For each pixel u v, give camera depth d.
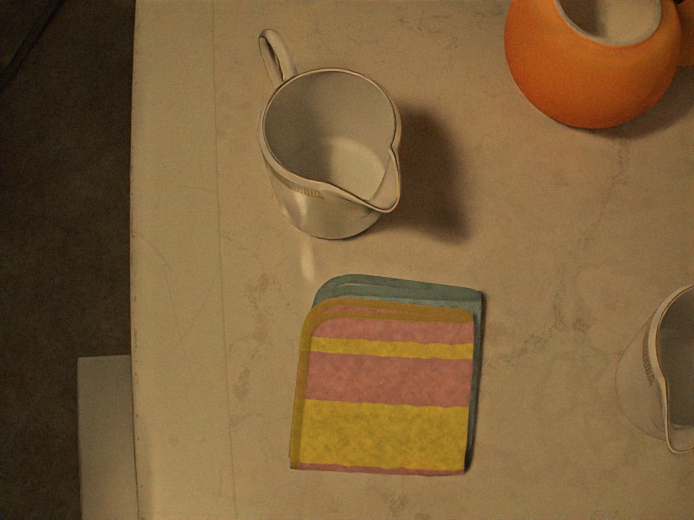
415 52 0.564
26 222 1.464
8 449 1.317
